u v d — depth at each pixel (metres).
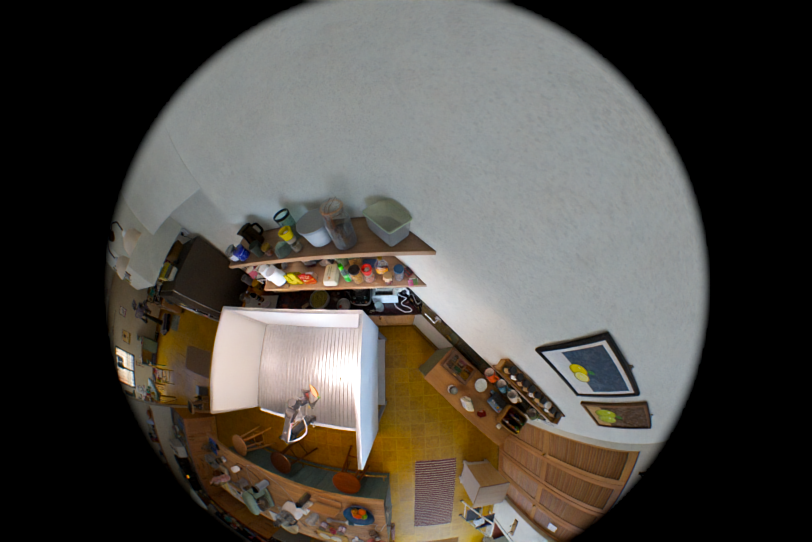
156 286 1.463
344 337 1.438
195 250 0.856
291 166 0.489
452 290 0.822
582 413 0.448
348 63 0.196
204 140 0.199
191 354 1.778
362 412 0.739
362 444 0.640
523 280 0.433
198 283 0.919
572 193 0.196
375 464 1.476
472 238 0.496
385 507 0.798
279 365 1.280
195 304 0.871
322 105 0.309
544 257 0.334
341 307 1.513
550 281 0.355
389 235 0.739
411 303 1.547
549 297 0.384
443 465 1.468
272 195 0.589
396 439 1.661
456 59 0.134
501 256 0.449
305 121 0.344
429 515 1.013
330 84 0.249
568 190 0.199
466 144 0.295
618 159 0.082
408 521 0.951
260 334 1.344
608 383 0.270
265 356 1.303
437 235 0.625
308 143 0.422
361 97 0.310
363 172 0.575
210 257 1.067
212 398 0.587
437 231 0.609
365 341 0.959
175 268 0.659
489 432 1.048
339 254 0.691
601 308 0.250
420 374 2.059
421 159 0.420
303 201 0.662
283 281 0.977
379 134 0.438
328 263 1.047
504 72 0.113
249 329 1.199
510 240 0.389
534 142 0.189
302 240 0.733
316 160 0.493
